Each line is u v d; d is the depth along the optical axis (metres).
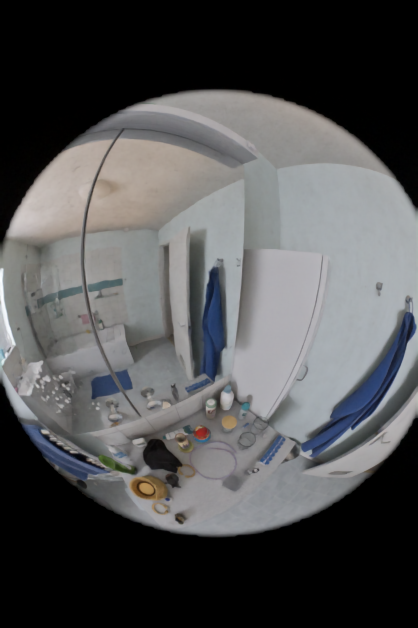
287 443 0.392
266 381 0.530
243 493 0.164
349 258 0.396
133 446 0.339
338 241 0.415
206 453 0.387
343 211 0.322
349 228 0.338
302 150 0.207
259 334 0.522
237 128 0.170
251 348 0.569
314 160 0.243
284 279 0.396
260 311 0.499
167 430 0.486
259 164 0.382
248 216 0.455
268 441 0.430
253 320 0.533
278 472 0.517
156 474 0.229
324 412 0.560
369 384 0.281
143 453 0.313
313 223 0.485
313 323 0.346
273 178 0.481
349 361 0.460
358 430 0.279
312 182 0.365
